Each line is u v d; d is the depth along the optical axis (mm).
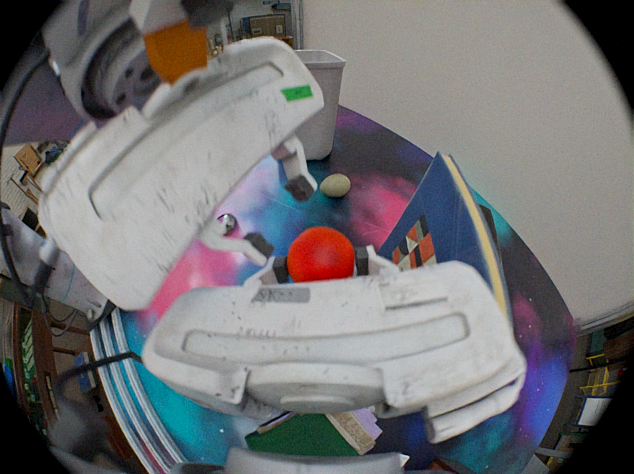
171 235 70
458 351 52
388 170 548
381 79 555
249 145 95
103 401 433
